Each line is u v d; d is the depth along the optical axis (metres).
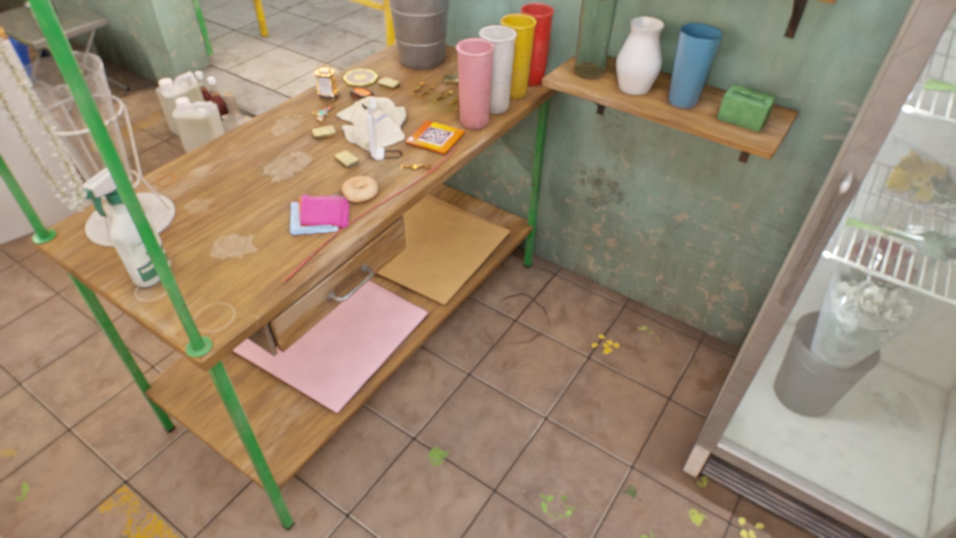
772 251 1.886
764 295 1.994
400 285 2.070
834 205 1.002
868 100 1.054
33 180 2.456
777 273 1.920
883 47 1.416
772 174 1.746
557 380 2.067
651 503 1.759
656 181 1.982
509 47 1.629
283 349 1.294
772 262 1.908
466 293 2.048
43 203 2.529
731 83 1.666
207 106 2.802
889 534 1.416
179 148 3.045
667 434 1.923
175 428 1.908
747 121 1.521
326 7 4.135
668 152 1.897
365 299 2.003
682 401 2.013
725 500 1.768
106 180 1.084
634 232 2.154
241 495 1.755
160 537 1.663
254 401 1.727
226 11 4.061
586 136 2.038
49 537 1.656
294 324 1.291
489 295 2.348
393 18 1.870
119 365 2.079
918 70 0.870
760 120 1.501
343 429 1.917
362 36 3.808
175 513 1.713
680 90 1.570
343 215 1.395
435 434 1.910
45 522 1.686
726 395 1.459
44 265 2.425
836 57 1.484
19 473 1.788
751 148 1.480
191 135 2.867
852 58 1.465
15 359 2.089
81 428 1.901
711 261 2.037
